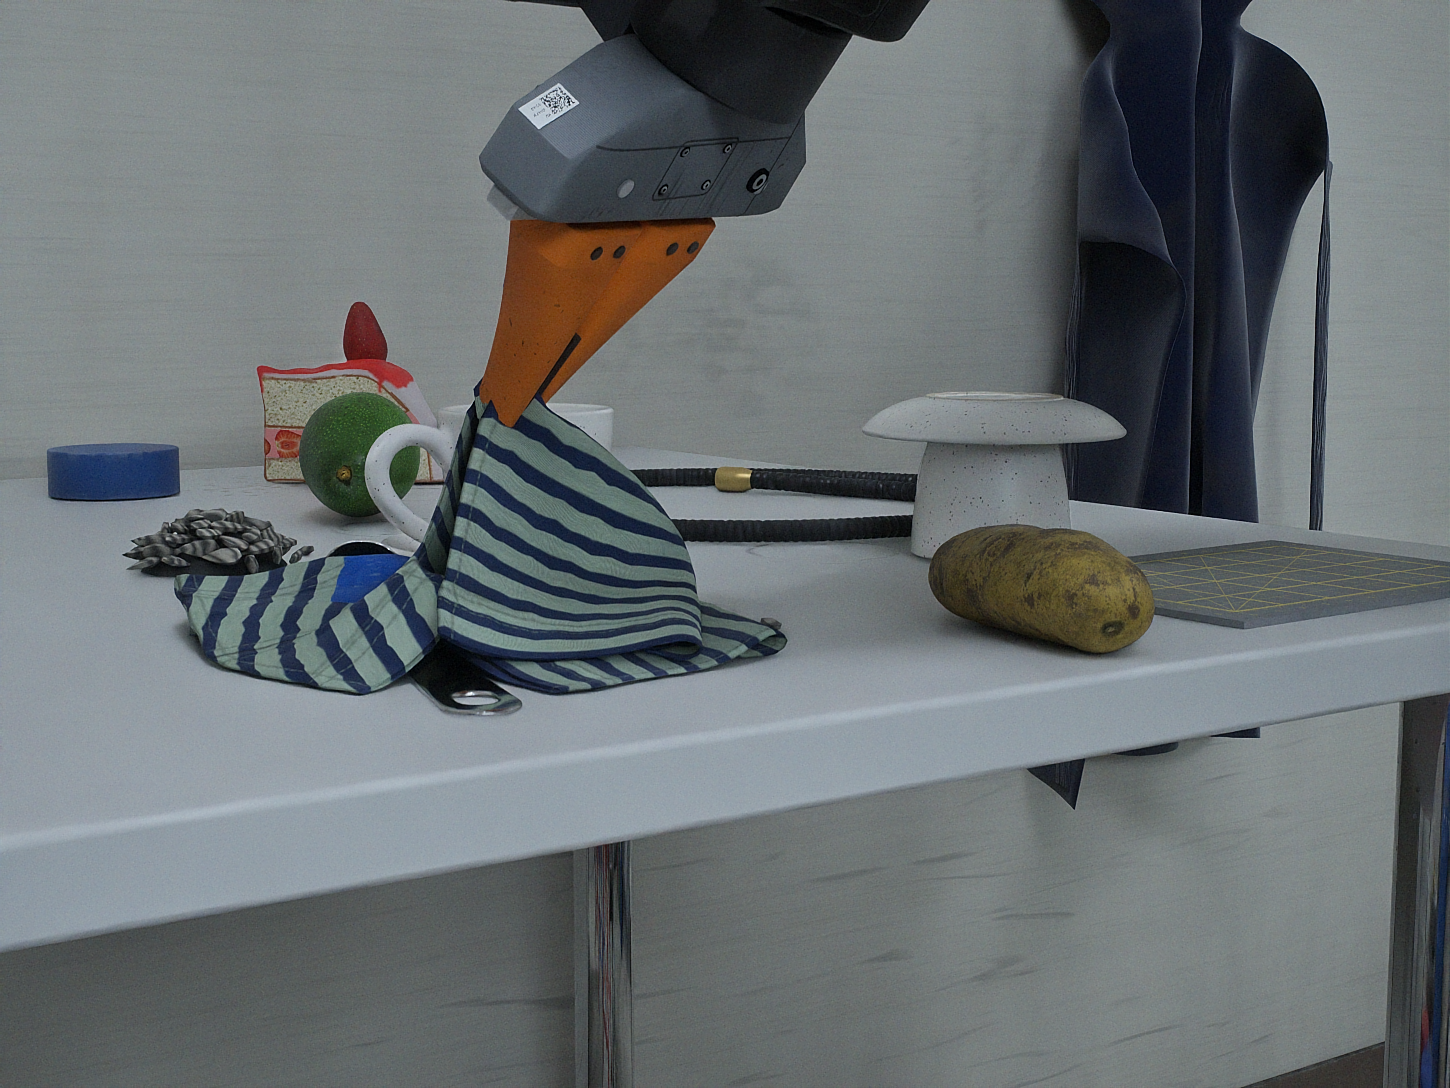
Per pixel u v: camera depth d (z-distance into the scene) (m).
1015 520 0.827
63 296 1.218
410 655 0.587
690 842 1.517
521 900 1.440
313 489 0.966
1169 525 0.965
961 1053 1.695
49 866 0.431
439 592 0.596
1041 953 1.735
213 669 0.609
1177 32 1.595
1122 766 1.767
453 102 1.347
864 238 1.550
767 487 1.105
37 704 0.559
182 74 1.244
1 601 0.737
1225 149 1.672
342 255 1.314
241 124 1.268
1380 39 1.857
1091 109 1.574
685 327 1.467
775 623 0.674
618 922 1.351
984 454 0.828
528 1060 1.458
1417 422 1.944
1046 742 0.592
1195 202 1.695
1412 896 0.811
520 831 0.496
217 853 0.452
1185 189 1.619
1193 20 1.597
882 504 1.054
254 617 0.643
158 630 0.676
